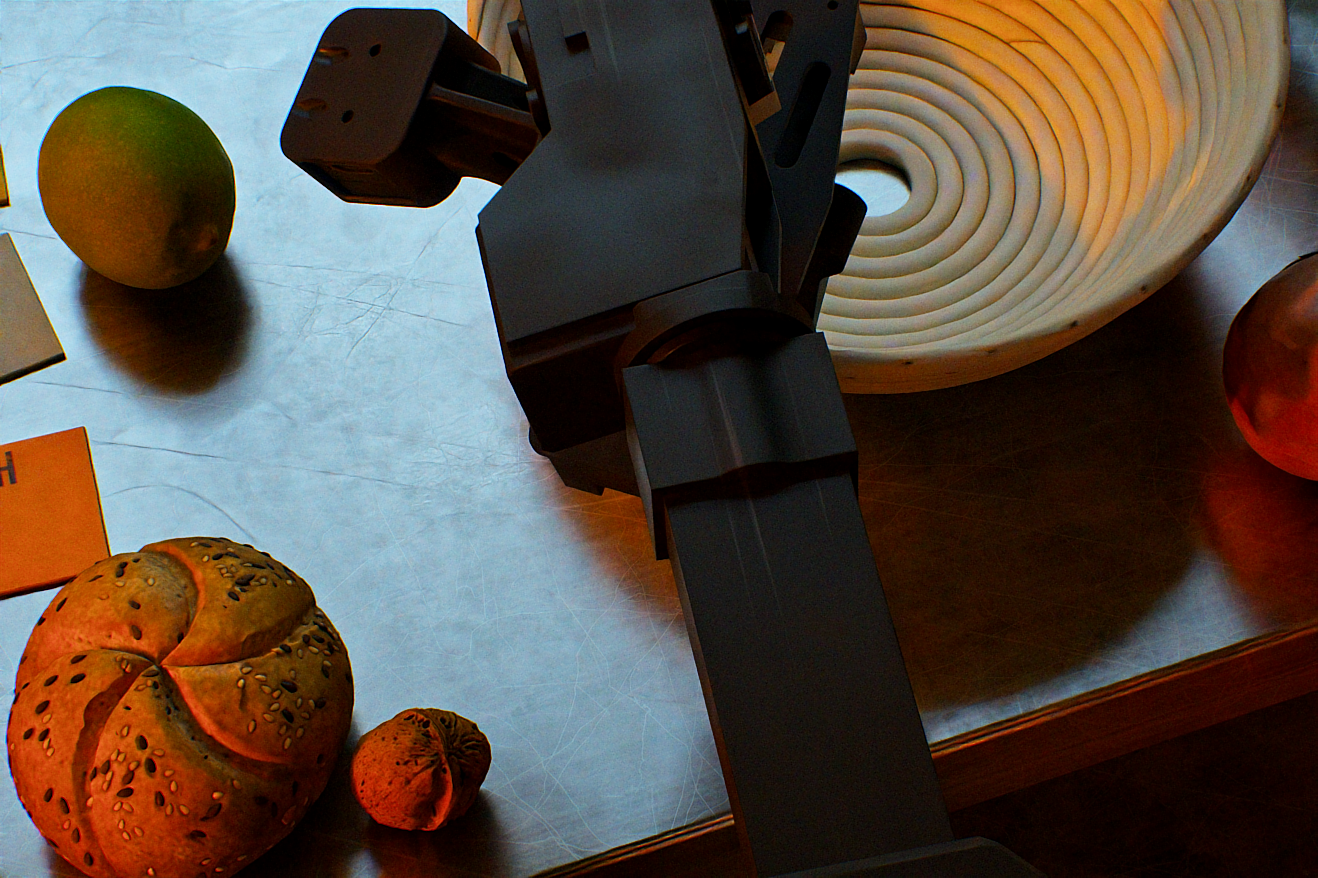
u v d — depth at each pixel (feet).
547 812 3.399
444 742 3.317
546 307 2.605
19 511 3.601
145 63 3.934
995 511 3.572
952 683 3.463
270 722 3.294
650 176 2.649
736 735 2.392
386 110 3.086
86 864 3.293
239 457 3.638
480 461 3.626
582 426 2.662
